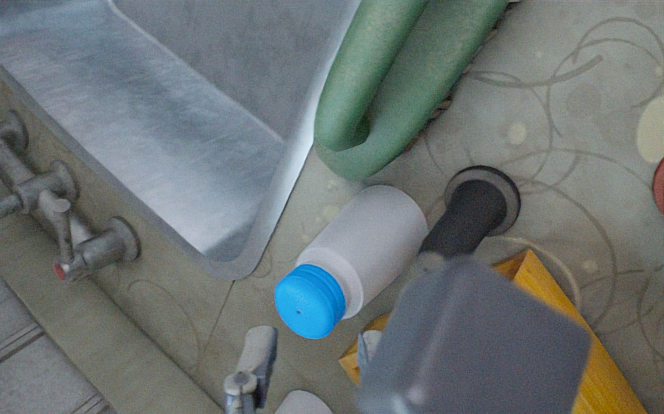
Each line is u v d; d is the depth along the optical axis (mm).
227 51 621
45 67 563
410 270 344
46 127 533
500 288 66
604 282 275
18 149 575
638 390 287
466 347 62
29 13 608
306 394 458
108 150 511
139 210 490
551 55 246
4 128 546
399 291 357
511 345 63
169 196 497
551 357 64
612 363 273
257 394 184
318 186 359
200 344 532
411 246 304
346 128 225
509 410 60
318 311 247
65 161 537
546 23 241
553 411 61
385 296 366
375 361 76
